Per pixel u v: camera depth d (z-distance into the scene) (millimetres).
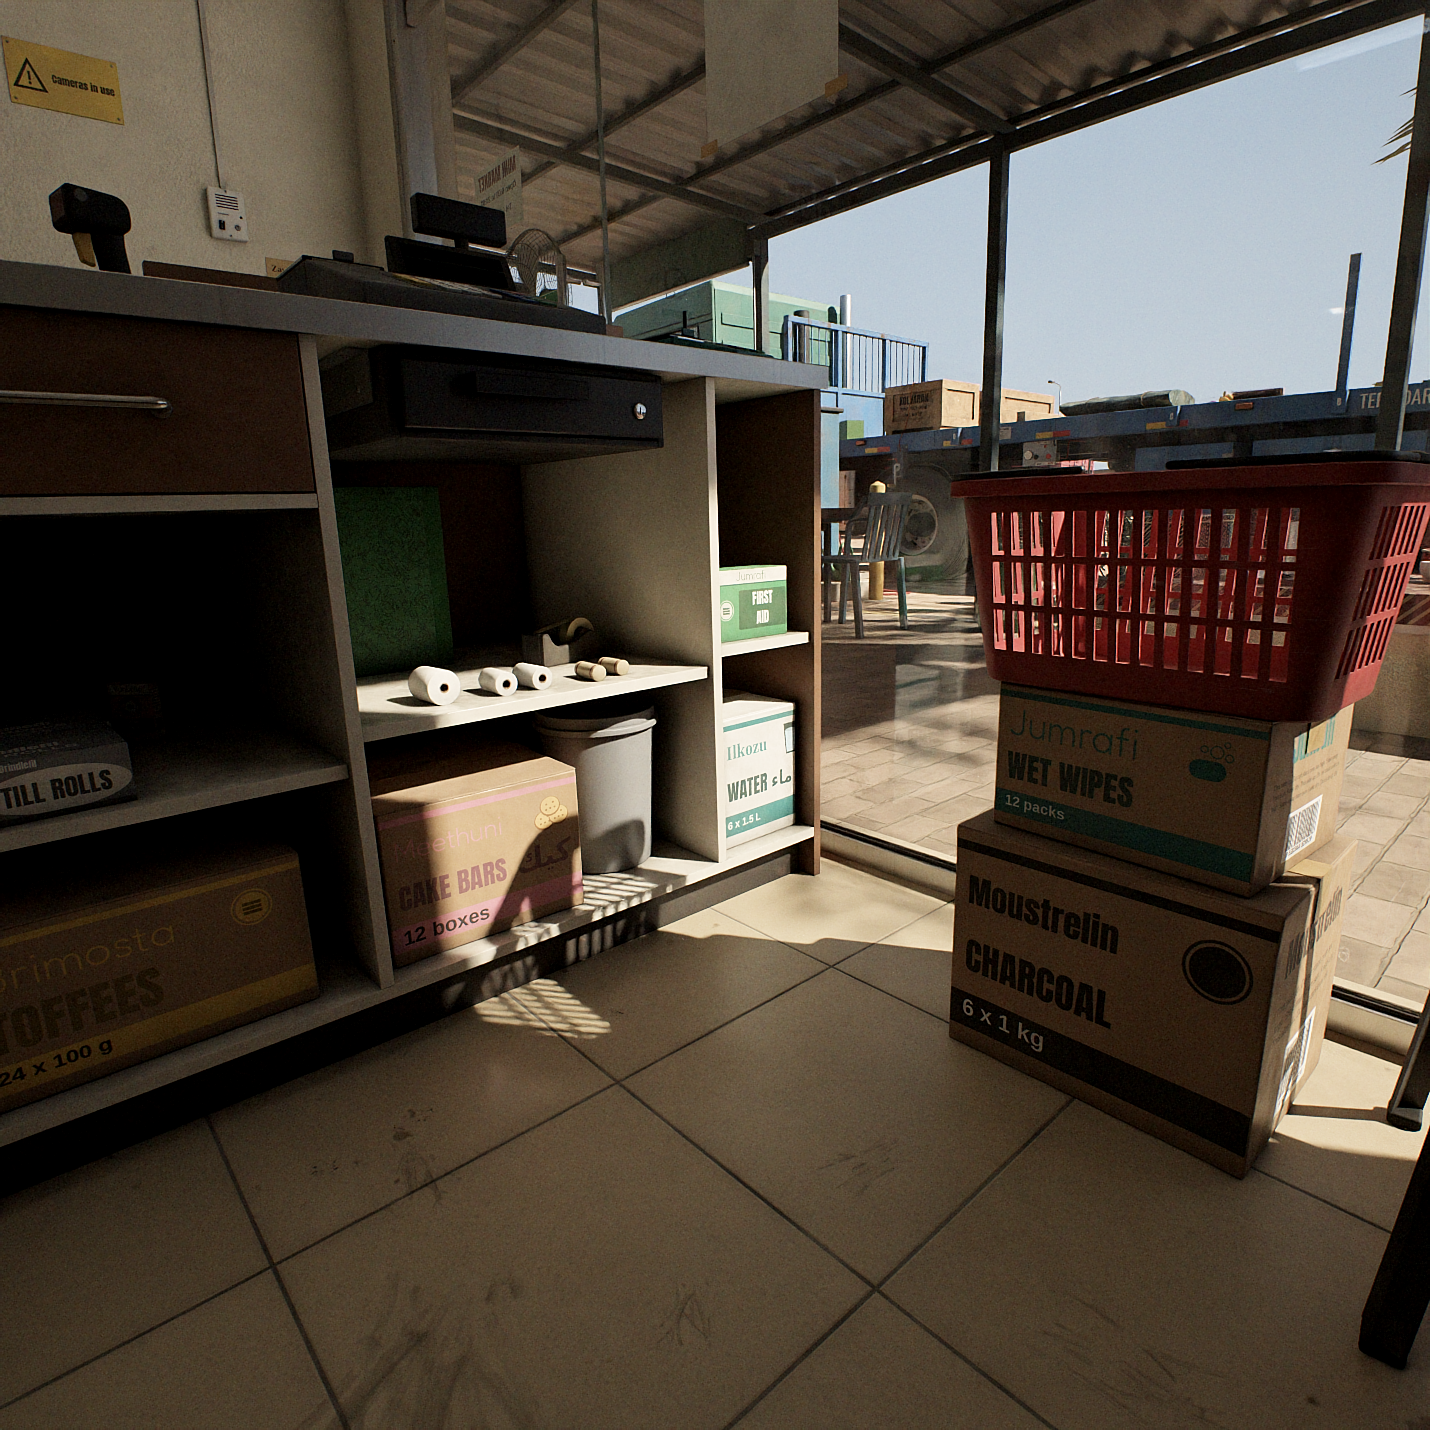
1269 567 747
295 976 1038
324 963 1150
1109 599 868
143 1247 811
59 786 851
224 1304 749
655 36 3904
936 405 7828
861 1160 907
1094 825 943
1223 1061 852
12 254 2232
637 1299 749
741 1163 908
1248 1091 838
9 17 2145
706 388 1278
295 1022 1014
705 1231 821
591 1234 821
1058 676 938
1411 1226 648
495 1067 1081
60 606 1259
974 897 1048
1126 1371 669
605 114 4649
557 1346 707
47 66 2210
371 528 1346
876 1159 908
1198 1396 647
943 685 3374
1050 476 867
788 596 1555
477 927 1199
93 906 884
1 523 1135
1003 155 4609
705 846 1473
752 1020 1169
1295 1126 931
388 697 1205
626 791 1396
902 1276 765
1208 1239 790
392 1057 1105
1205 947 848
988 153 4669
